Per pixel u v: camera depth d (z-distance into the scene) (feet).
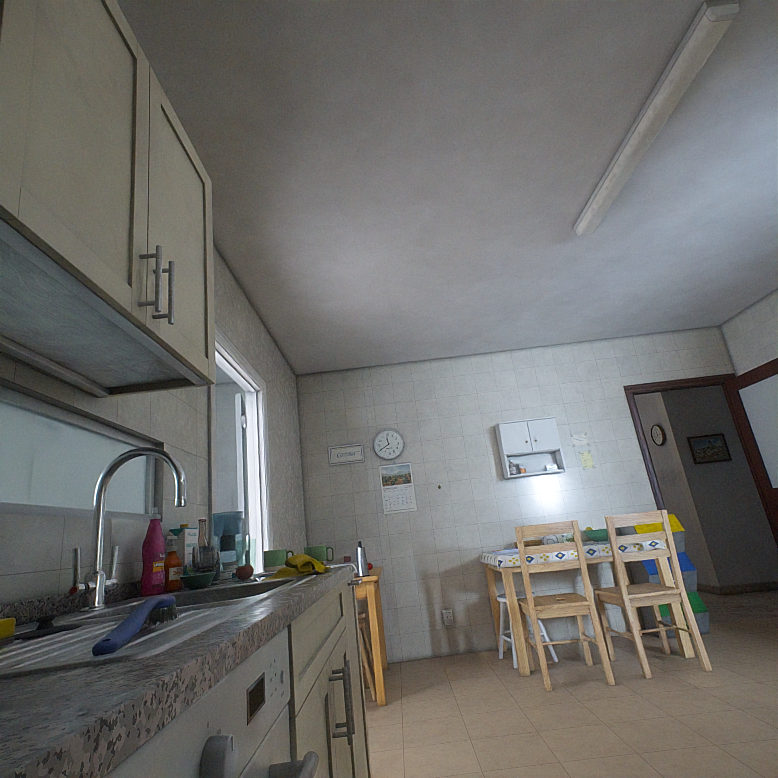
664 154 7.787
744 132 7.563
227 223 8.097
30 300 2.920
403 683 11.179
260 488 10.116
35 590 3.511
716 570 17.495
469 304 12.067
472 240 9.402
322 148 6.814
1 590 3.224
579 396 15.159
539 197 8.407
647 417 20.553
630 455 14.610
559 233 9.539
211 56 5.429
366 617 13.447
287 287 10.268
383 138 6.771
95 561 3.649
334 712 3.755
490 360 15.548
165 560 4.996
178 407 6.257
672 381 15.194
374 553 13.921
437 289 11.124
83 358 3.772
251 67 5.595
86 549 4.113
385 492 14.394
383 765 7.328
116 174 3.194
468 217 8.696
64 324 3.237
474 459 14.646
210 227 4.942
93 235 2.830
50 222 2.419
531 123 6.841
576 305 12.896
